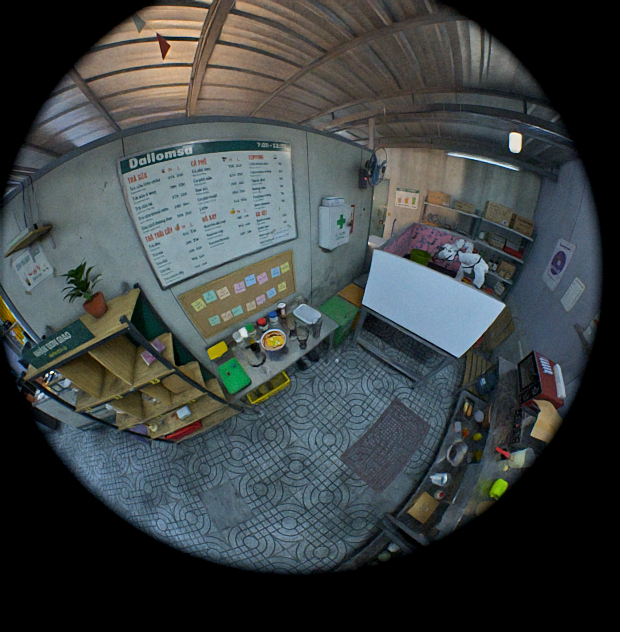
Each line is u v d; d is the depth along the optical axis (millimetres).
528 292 668
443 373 1172
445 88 378
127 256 487
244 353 1009
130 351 510
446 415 759
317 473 626
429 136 1347
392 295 1093
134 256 514
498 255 1356
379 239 2694
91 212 291
